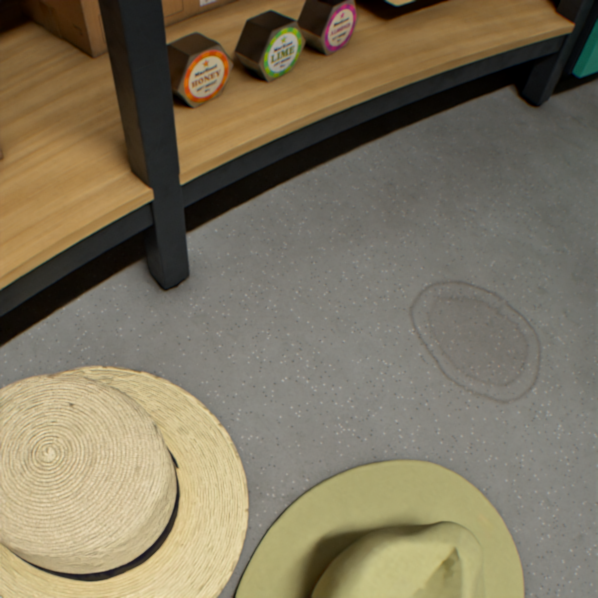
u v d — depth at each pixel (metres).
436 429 0.643
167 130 0.480
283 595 0.593
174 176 0.540
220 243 0.735
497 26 0.582
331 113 0.566
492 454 0.629
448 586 0.453
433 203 0.724
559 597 0.582
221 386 0.682
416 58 0.568
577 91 0.774
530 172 0.728
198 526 0.600
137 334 0.711
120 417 0.504
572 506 0.604
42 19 0.630
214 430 0.648
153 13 0.359
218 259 0.728
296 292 0.705
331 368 0.674
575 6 0.555
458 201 0.722
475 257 0.696
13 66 0.626
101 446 0.495
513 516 0.610
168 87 0.435
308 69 0.572
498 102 0.773
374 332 0.681
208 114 0.562
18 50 0.636
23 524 0.490
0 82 0.618
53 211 0.544
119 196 0.540
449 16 0.592
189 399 0.663
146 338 0.708
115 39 0.381
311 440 0.655
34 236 0.538
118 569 0.557
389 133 0.766
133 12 0.350
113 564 0.539
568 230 0.696
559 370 0.646
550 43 0.612
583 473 0.612
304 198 0.743
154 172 0.521
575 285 0.673
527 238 0.698
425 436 0.643
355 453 0.646
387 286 0.695
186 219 0.751
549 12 0.591
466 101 0.776
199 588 0.609
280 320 0.696
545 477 0.616
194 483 0.607
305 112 0.551
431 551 0.468
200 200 0.757
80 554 0.495
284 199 0.745
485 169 0.734
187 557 0.596
